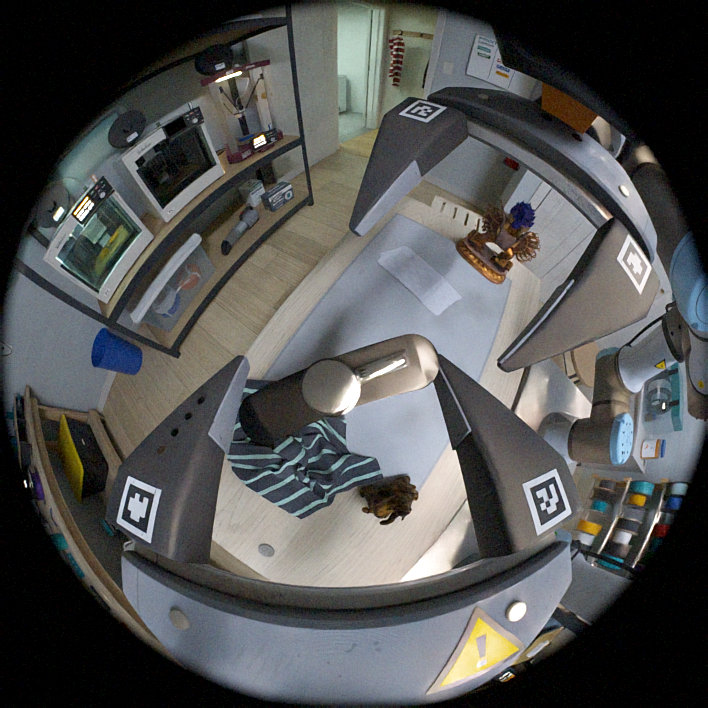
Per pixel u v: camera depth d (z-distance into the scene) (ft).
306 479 0.896
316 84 2.798
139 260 2.087
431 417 1.075
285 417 0.300
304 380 0.261
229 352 3.837
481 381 1.140
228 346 3.867
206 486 0.175
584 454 0.742
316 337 1.171
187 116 1.103
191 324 3.739
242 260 4.128
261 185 4.117
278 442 0.878
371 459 0.996
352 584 0.809
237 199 4.670
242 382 0.299
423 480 0.988
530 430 0.208
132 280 2.019
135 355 3.465
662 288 1.133
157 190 2.021
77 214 0.679
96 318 1.611
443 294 1.254
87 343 2.451
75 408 2.284
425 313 1.224
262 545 0.851
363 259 1.311
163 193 1.955
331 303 1.224
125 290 1.970
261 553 0.834
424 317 1.217
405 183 0.263
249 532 0.882
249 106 2.542
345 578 0.822
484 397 0.258
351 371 0.261
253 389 1.081
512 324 1.243
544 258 3.368
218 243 4.133
